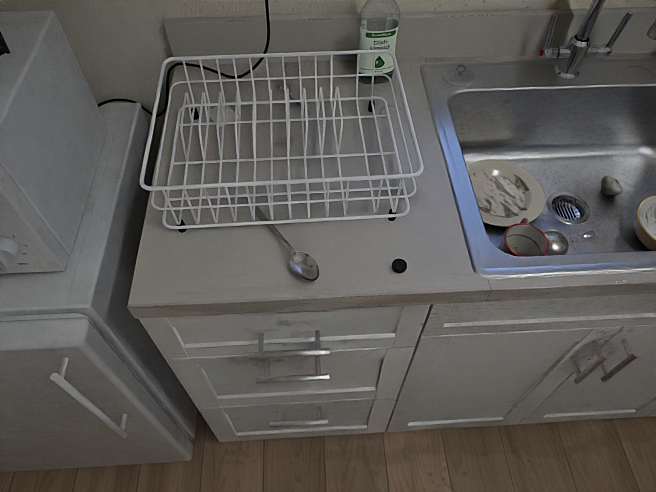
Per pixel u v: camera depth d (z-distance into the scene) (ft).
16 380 2.887
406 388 3.702
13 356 2.626
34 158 2.459
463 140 3.783
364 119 3.265
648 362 3.637
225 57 2.969
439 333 2.952
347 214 2.799
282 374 3.400
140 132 3.618
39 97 2.530
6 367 2.732
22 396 3.095
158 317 2.545
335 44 3.519
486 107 3.562
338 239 2.698
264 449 4.901
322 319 2.717
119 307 3.082
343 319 2.788
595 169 3.843
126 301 3.203
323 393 3.684
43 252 2.580
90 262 2.829
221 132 3.178
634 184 3.756
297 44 3.501
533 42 3.600
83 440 3.935
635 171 3.835
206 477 4.748
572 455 4.899
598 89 3.502
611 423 5.082
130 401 3.288
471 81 3.467
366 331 2.931
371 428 4.519
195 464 4.814
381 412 4.146
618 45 3.663
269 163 3.023
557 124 3.719
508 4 3.455
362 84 3.477
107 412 3.432
